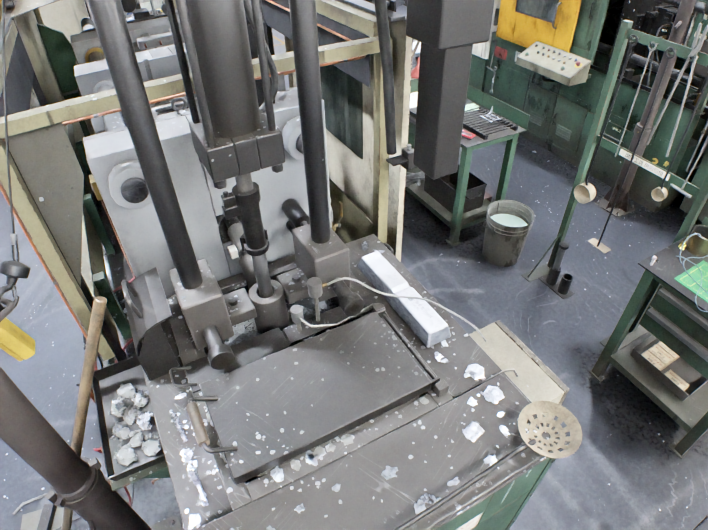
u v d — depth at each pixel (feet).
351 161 6.719
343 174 7.139
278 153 3.390
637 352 7.490
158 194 3.331
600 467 6.896
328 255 4.267
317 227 4.267
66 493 4.219
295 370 3.907
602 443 7.192
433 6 3.431
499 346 4.513
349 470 3.368
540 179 13.171
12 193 3.510
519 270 10.327
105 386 4.524
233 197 3.701
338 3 4.913
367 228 6.382
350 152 6.646
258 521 3.102
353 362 3.955
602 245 8.775
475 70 15.866
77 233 4.113
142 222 4.365
